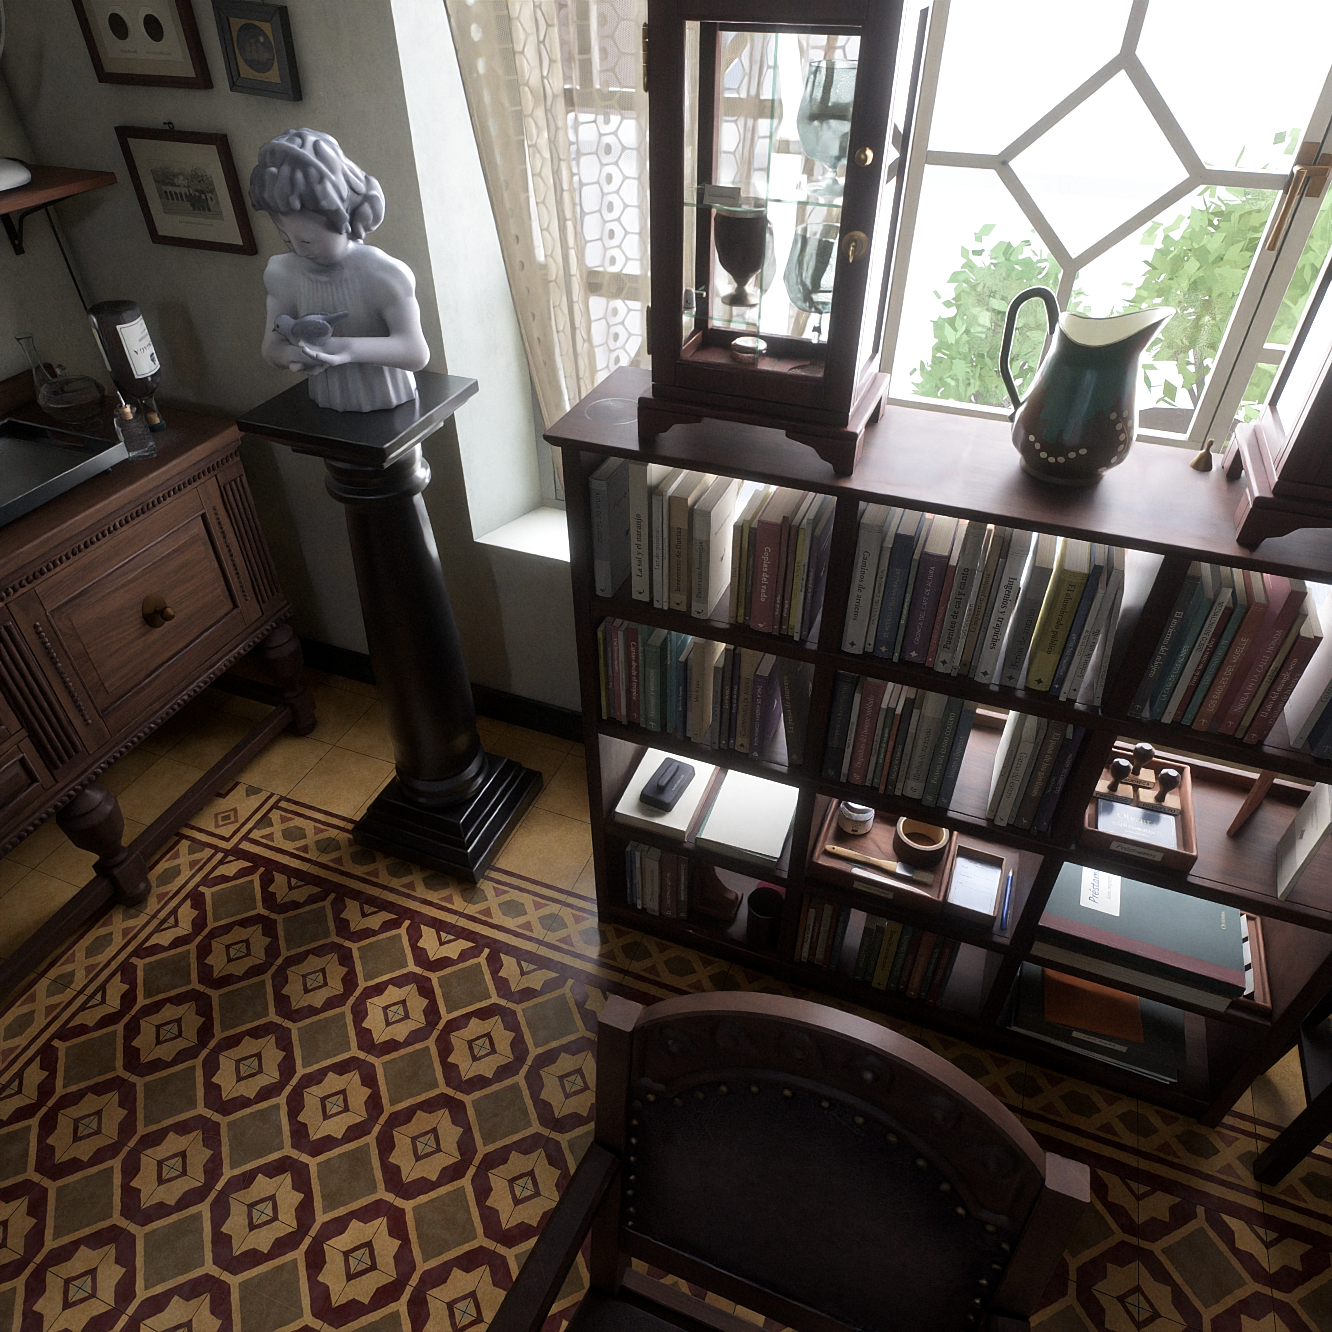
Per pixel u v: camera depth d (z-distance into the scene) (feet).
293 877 6.886
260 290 6.421
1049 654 4.064
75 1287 4.837
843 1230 2.774
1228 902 4.409
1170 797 4.748
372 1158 5.332
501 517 7.202
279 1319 4.725
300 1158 5.334
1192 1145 5.370
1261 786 4.421
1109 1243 4.977
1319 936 4.510
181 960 6.346
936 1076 2.412
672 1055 2.753
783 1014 2.519
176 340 6.991
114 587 5.859
